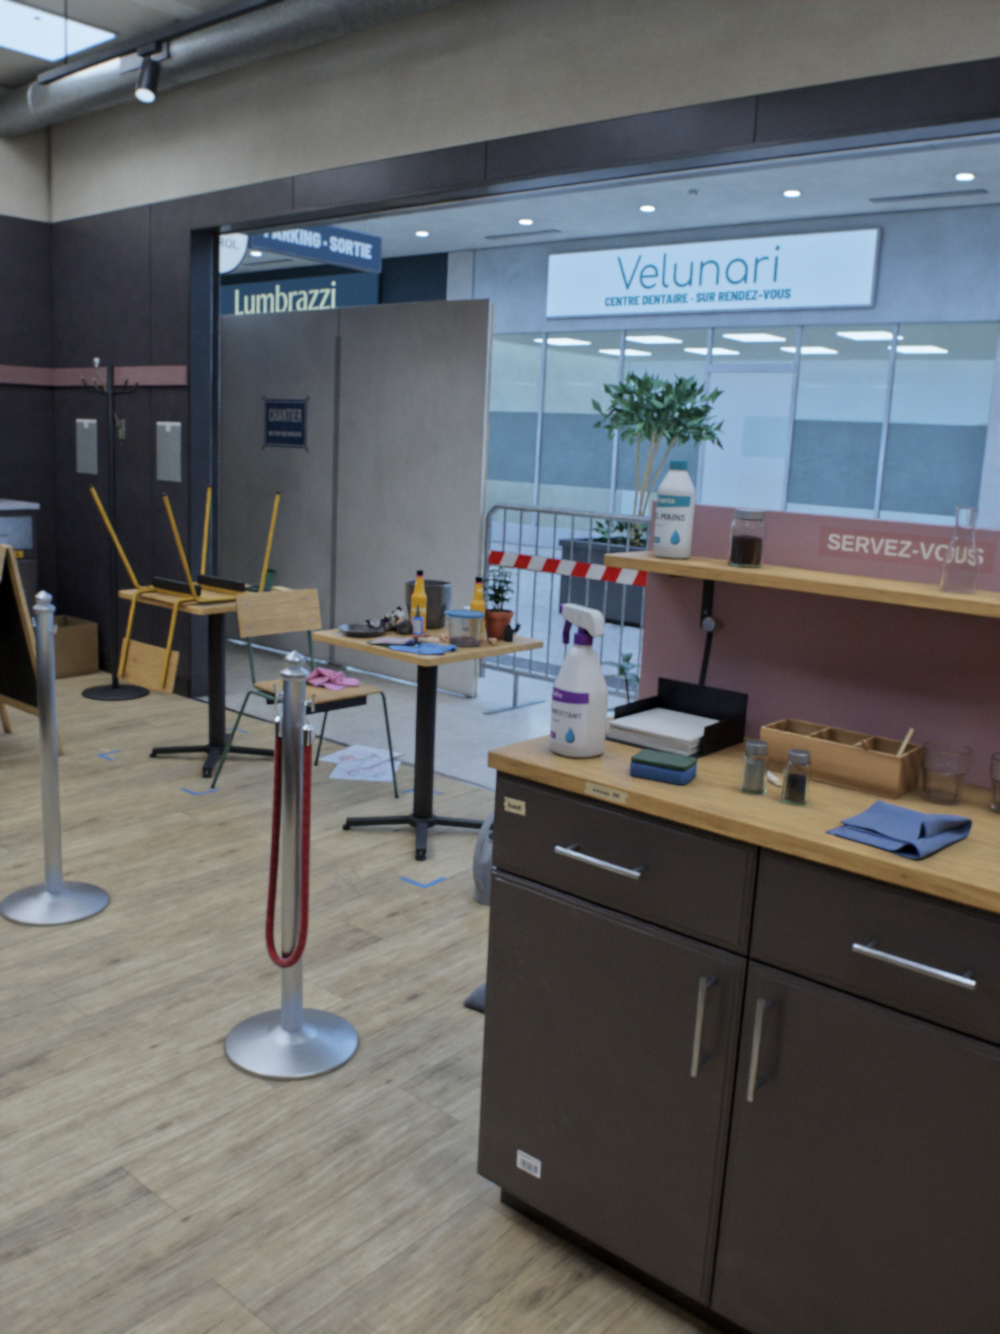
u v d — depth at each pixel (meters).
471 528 6.154
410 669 6.597
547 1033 1.887
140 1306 1.803
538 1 4.039
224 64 4.755
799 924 1.555
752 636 2.038
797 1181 1.605
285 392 7.024
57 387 6.532
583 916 1.805
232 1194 2.094
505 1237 2.017
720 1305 1.720
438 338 6.142
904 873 1.438
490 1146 2.011
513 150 4.196
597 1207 1.862
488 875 3.475
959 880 1.393
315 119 4.865
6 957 2.983
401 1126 2.338
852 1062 1.526
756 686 2.045
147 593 4.625
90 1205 2.038
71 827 3.983
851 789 1.757
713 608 2.083
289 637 7.289
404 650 3.675
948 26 3.145
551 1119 1.905
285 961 2.541
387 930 3.282
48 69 5.734
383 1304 1.840
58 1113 2.312
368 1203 2.091
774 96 3.510
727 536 2.046
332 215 5.016
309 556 7.063
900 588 1.729
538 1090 1.917
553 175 4.089
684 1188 1.739
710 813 1.617
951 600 1.649
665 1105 1.744
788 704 2.008
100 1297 1.817
